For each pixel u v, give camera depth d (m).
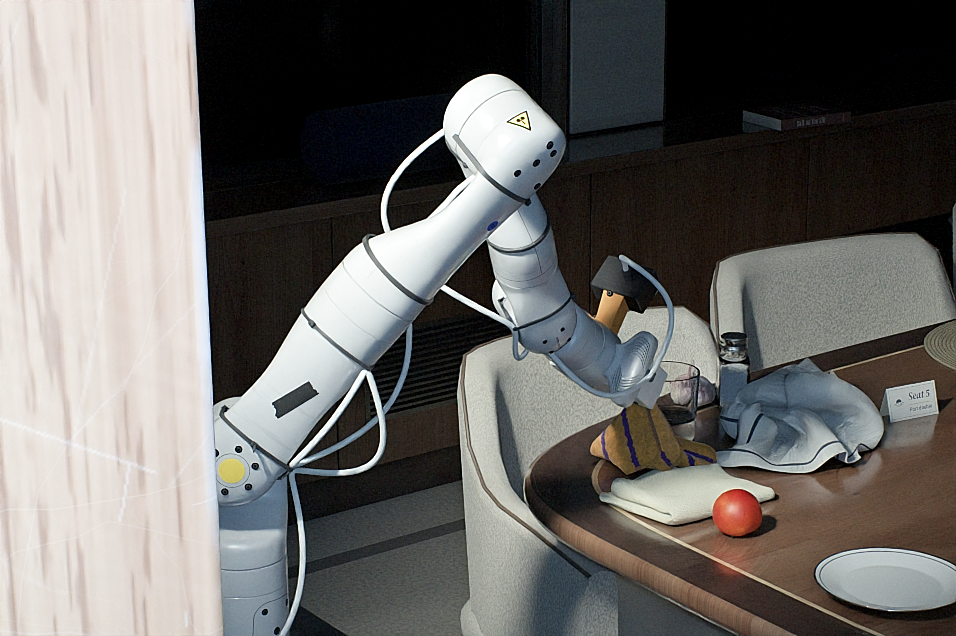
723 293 3.169
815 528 2.304
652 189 4.630
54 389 0.206
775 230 4.898
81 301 0.205
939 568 2.165
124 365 0.210
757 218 4.852
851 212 5.042
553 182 4.452
